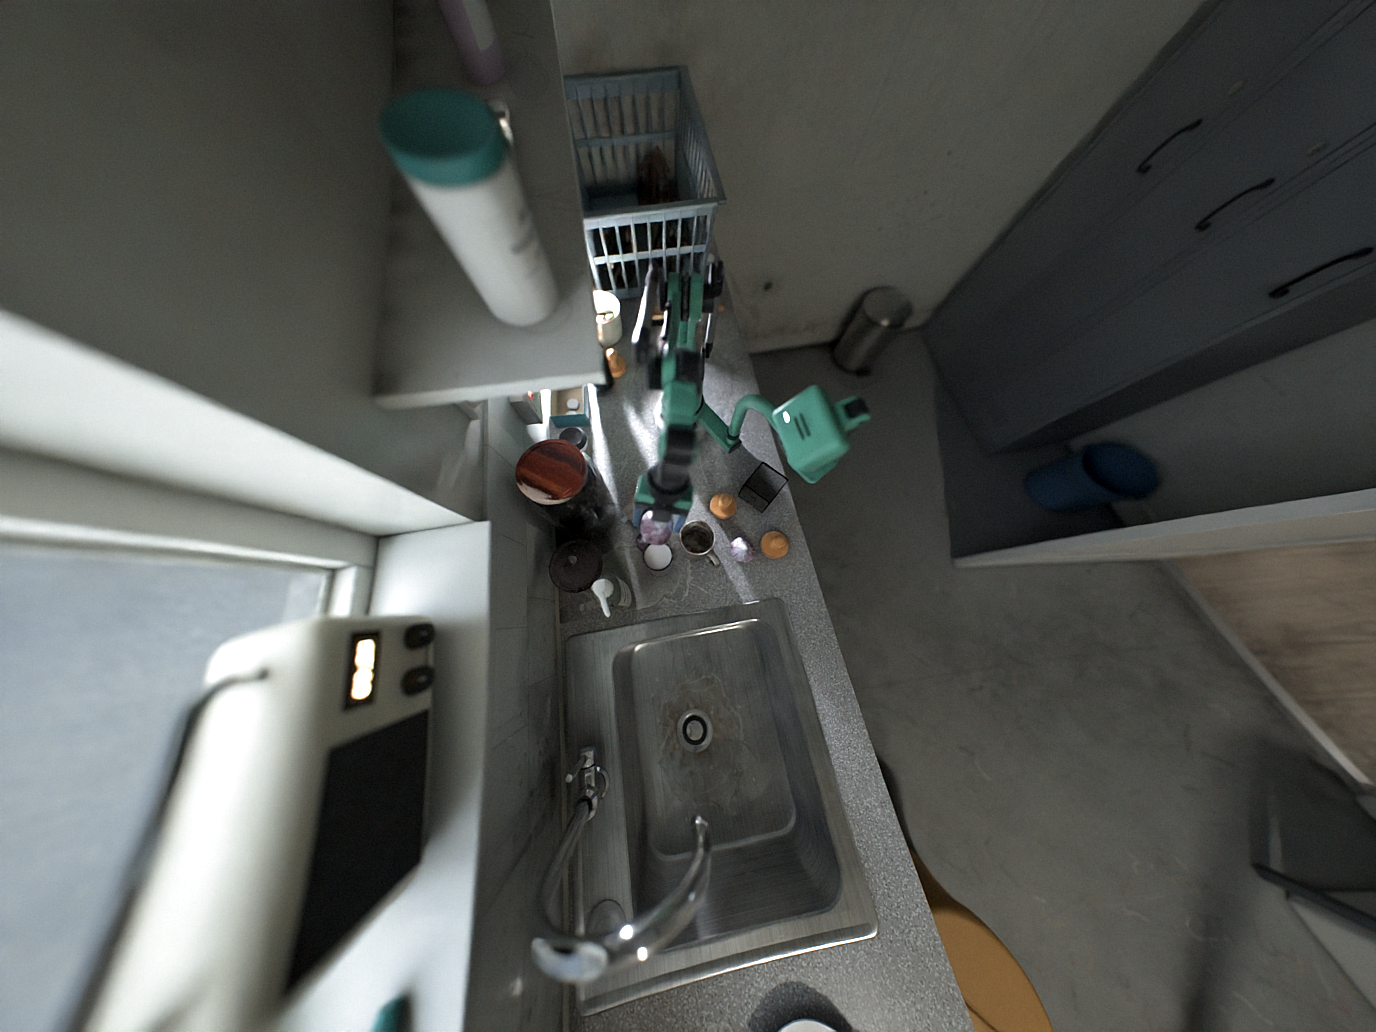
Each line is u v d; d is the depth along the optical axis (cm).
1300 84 106.8
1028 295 160.8
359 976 34.6
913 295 196.0
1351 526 108.8
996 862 133.4
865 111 119.7
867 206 146.6
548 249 42.0
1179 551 147.8
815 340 213.0
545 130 49.4
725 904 62.7
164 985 23.5
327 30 41.7
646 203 107.0
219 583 34.5
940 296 200.9
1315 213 105.1
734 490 84.2
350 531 44.4
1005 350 171.9
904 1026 55.9
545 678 63.4
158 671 30.6
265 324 27.1
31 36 21.2
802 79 109.9
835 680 70.2
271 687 28.3
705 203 82.7
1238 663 156.9
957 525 175.9
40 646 26.5
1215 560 171.0
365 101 44.8
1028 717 148.4
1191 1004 125.5
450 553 47.4
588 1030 55.3
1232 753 146.6
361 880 29.2
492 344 37.1
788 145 122.9
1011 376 170.9
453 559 47.1
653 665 86.3
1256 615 163.3
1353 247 101.6
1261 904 133.5
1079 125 139.7
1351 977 128.9
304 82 36.5
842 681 70.1
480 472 53.3
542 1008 49.8
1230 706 151.7
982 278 178.1
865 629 158.9
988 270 175.1
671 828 75.8
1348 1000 128.1
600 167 118.6
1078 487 161.7
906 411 198.9
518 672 53.6
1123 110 132.6
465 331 37.7
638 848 67.7
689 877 36.3
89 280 20.0
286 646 29.2
